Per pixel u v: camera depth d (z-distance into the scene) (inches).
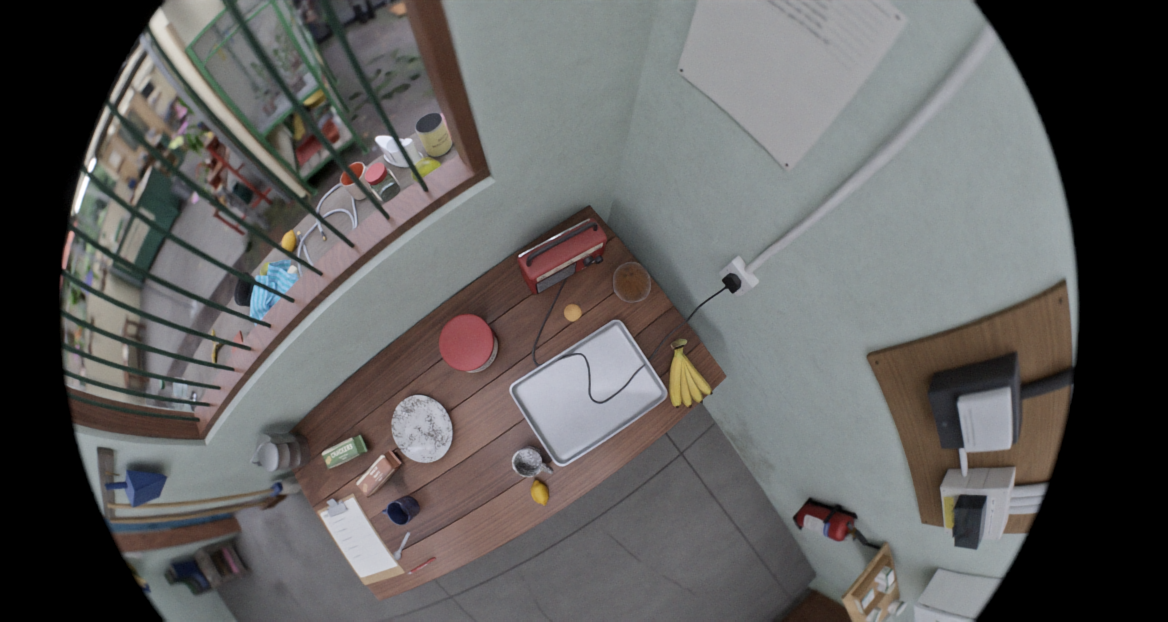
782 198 21.50
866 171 12.81
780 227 23.51
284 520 53.81
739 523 58.24
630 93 26.89
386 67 90.90
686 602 53.22
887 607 17.99
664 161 31.58
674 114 25.64
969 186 6.44
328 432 34.79
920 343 13.93
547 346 38.28
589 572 55.89
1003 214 4.50
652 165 33.76
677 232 38.12
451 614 51.48
